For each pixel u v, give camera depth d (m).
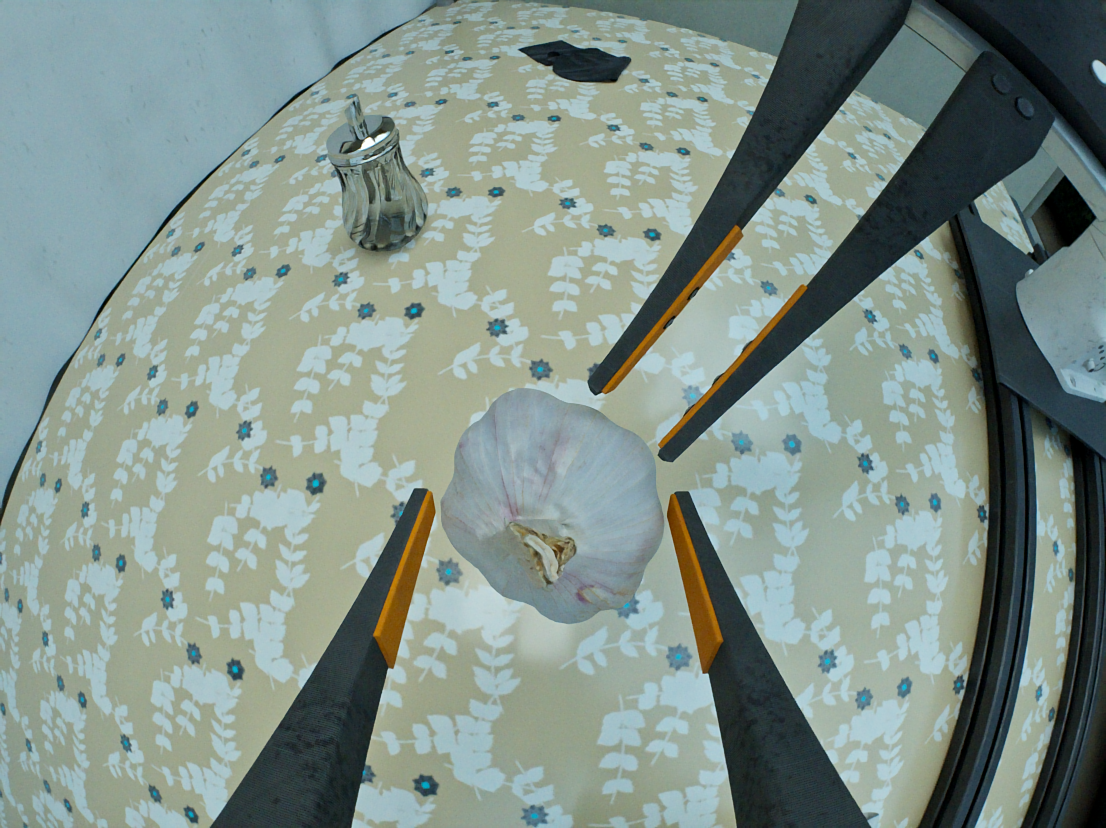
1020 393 0.301
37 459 0.306
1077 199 1.471
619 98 0.524
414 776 0.231
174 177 0.433
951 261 0.432
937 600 0.272
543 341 0.362
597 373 0.099
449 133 0.484
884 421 0.338
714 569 0.085
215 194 0.460
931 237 0.447
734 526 0.304
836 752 0.230
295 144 0.493
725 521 0.306
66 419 0.327
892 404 0.345
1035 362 0.318
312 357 0.356
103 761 0.190
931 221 0.059
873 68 1.214
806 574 0.288
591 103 0.516
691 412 0.092
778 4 0.955
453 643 0.272
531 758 0.240
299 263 0.400
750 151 0.072
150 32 0.272
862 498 0.311
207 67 0.380
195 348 0.361
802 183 0.464
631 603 0.284
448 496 0.111
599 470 0.100
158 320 0.377
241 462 0.317
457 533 0.105
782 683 0.059
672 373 0.353
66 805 0.150
